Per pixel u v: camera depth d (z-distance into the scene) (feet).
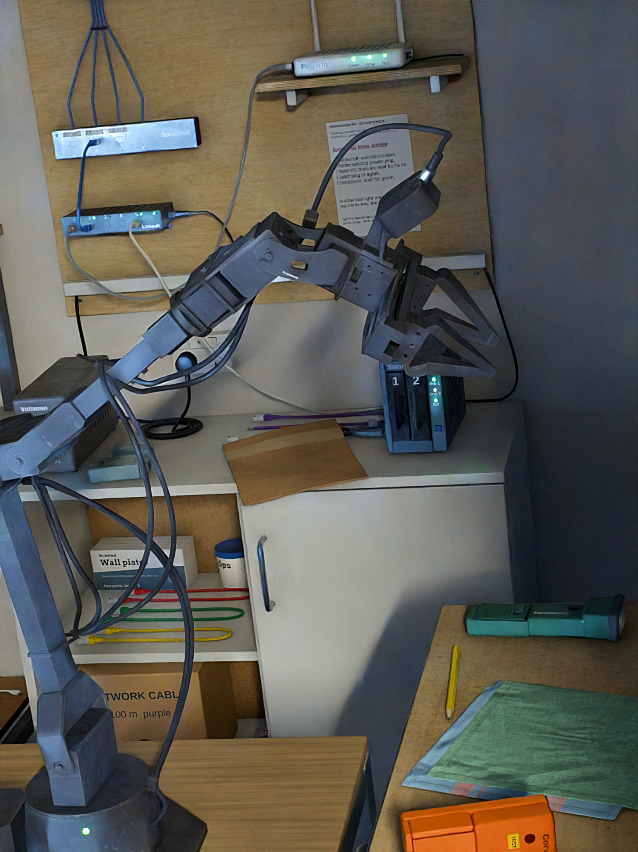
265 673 9.362
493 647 5.668
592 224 9.598
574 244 9.654
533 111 9.465
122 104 9.880
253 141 9.795
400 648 9.150
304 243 9.927
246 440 9.646
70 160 10.050
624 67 9.293
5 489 5.014
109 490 9.193
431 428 9.104
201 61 9.707
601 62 9.309
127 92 9.851
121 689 9.987
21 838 5.390
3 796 5.478
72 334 10.443
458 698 5.330
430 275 4.717
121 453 9.574
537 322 9.840
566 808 4.598
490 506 8.791
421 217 4.394
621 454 9.991
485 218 9.669
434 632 5.854
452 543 8.898
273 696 9.398
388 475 8.871
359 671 9.243
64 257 10.252
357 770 5.747
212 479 9.139
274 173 9.830
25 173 10.173
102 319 10.372
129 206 10.009
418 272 4.705
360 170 9.720
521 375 9.960
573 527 10.194
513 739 5.001
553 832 4.227
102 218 9.836
